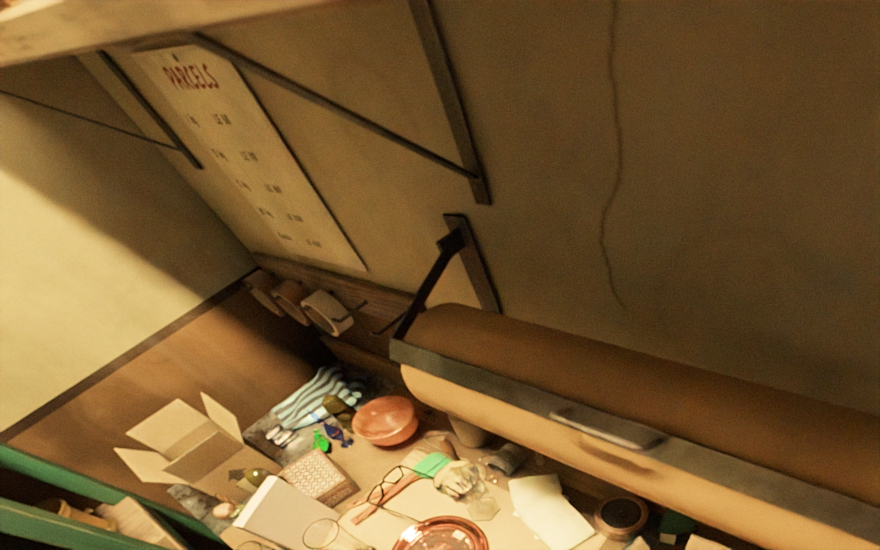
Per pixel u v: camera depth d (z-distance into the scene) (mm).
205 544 1312
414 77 402
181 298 960
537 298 577
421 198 535
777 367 457
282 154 605
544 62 332
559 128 368
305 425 1148
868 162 278
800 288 372
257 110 554
